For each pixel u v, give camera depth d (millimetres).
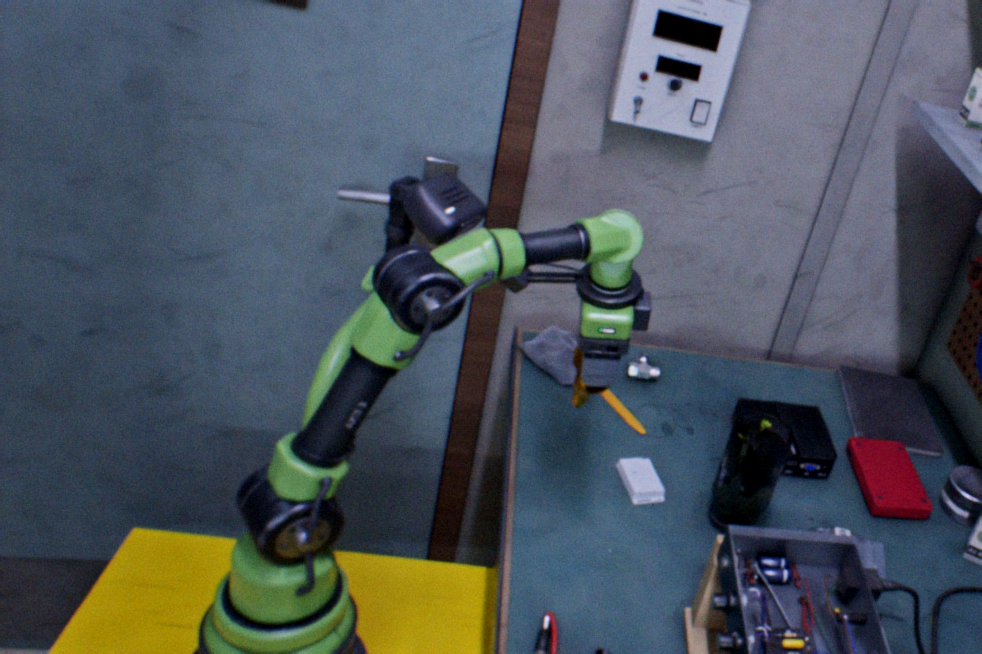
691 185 1544
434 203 1116
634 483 1254
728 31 1366
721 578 1015
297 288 1464
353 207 1421
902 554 1328
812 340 1765
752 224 1608
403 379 1590
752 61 1462
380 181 1411
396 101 1358
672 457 1350
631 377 1475
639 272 1602
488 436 1696
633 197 1529
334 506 900
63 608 1653
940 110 1464
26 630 1658
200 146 1324
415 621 1171
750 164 1550
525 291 1567
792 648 954
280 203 1391
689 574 1168
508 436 1280
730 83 1472
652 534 1206
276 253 1428
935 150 1623
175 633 1061
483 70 1366
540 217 1507
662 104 1397
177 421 1528
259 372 1519
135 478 1561
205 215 1373
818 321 1746
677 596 1131
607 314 1011
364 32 1301
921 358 1843
